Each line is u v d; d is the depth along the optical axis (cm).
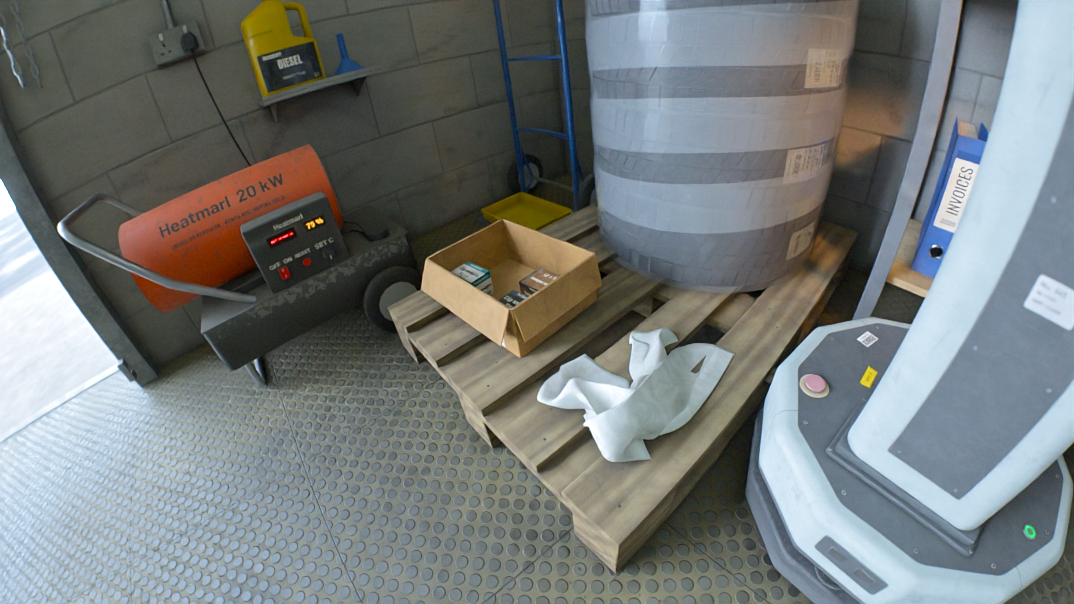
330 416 91.8
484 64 154.6
